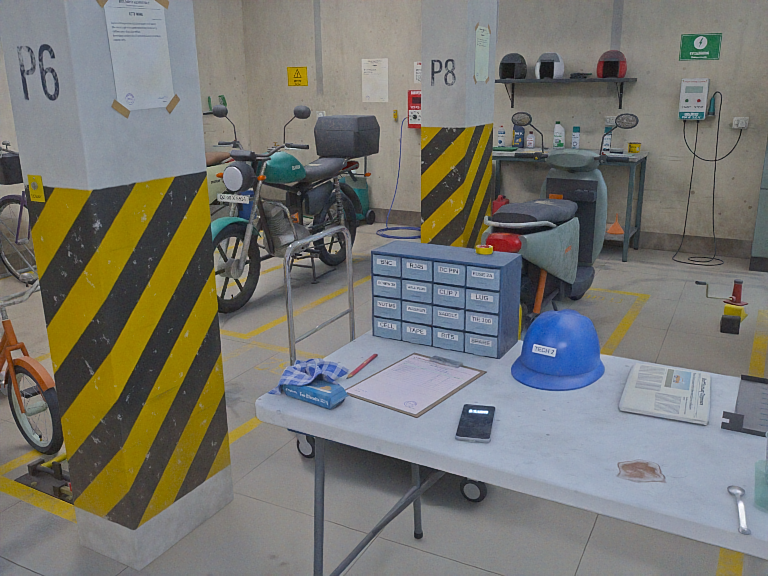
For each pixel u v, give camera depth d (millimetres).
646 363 1884
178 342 2241
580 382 1745
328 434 1585
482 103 4185
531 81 6040
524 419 1585
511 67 6342
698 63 5674
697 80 5620
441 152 4118
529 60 6318
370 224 7413
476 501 2547
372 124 5655
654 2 5716
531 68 6327
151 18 1983
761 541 1175
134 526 2179
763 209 5324
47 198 1974
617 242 6348
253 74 7818
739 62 5534
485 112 4245
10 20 1861
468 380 1785
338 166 5408
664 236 6138
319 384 1679
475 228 4346
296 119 7692
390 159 7255
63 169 1910
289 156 4870
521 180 6635
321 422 1588
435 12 3922
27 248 5383
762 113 5546
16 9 1839
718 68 5615
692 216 5987
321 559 1803
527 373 1786
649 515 1260
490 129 4352
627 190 6191
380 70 7052
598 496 1300
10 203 5261
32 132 1933
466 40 3877
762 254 5405
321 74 7396
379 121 7205
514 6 6262
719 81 5634
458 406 1652
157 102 2040
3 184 5022
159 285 2140
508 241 3401
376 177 7389
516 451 1451
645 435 1508
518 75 6144
